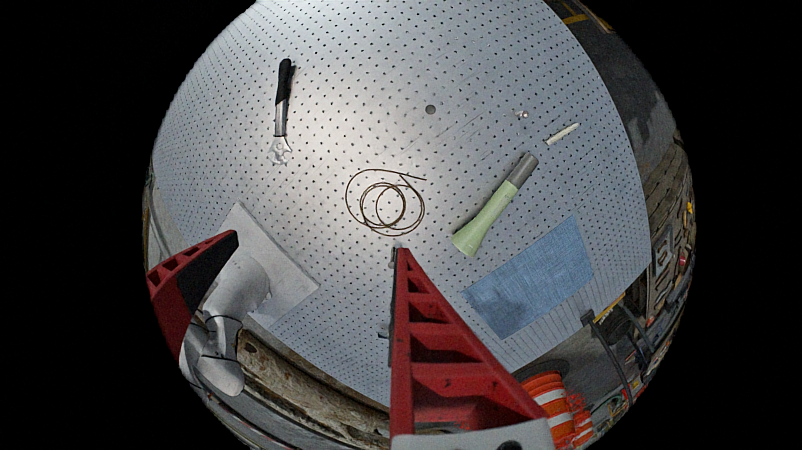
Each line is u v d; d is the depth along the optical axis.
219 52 0.381
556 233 0.648
